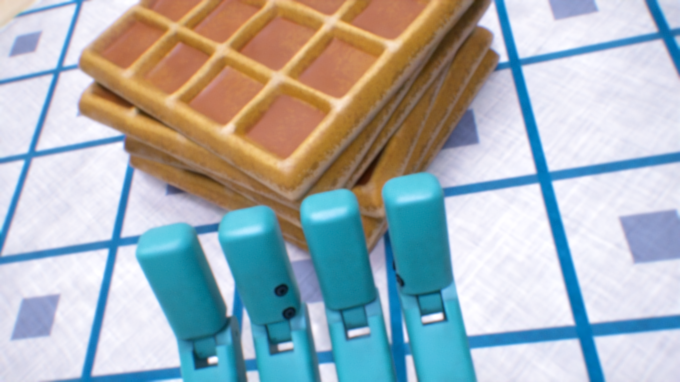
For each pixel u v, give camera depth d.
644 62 0.333
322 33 0.273
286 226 0.298
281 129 0.255
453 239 0.304
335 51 0.273
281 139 0.252
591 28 0.355
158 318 0.322
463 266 0.294
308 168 0.238
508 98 0.343
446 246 0.141
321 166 0.242
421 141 0.306
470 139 0.334
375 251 0.311
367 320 0.157
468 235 0.303
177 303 0.143
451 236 0.305
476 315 0.280
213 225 0.347
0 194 0.406
